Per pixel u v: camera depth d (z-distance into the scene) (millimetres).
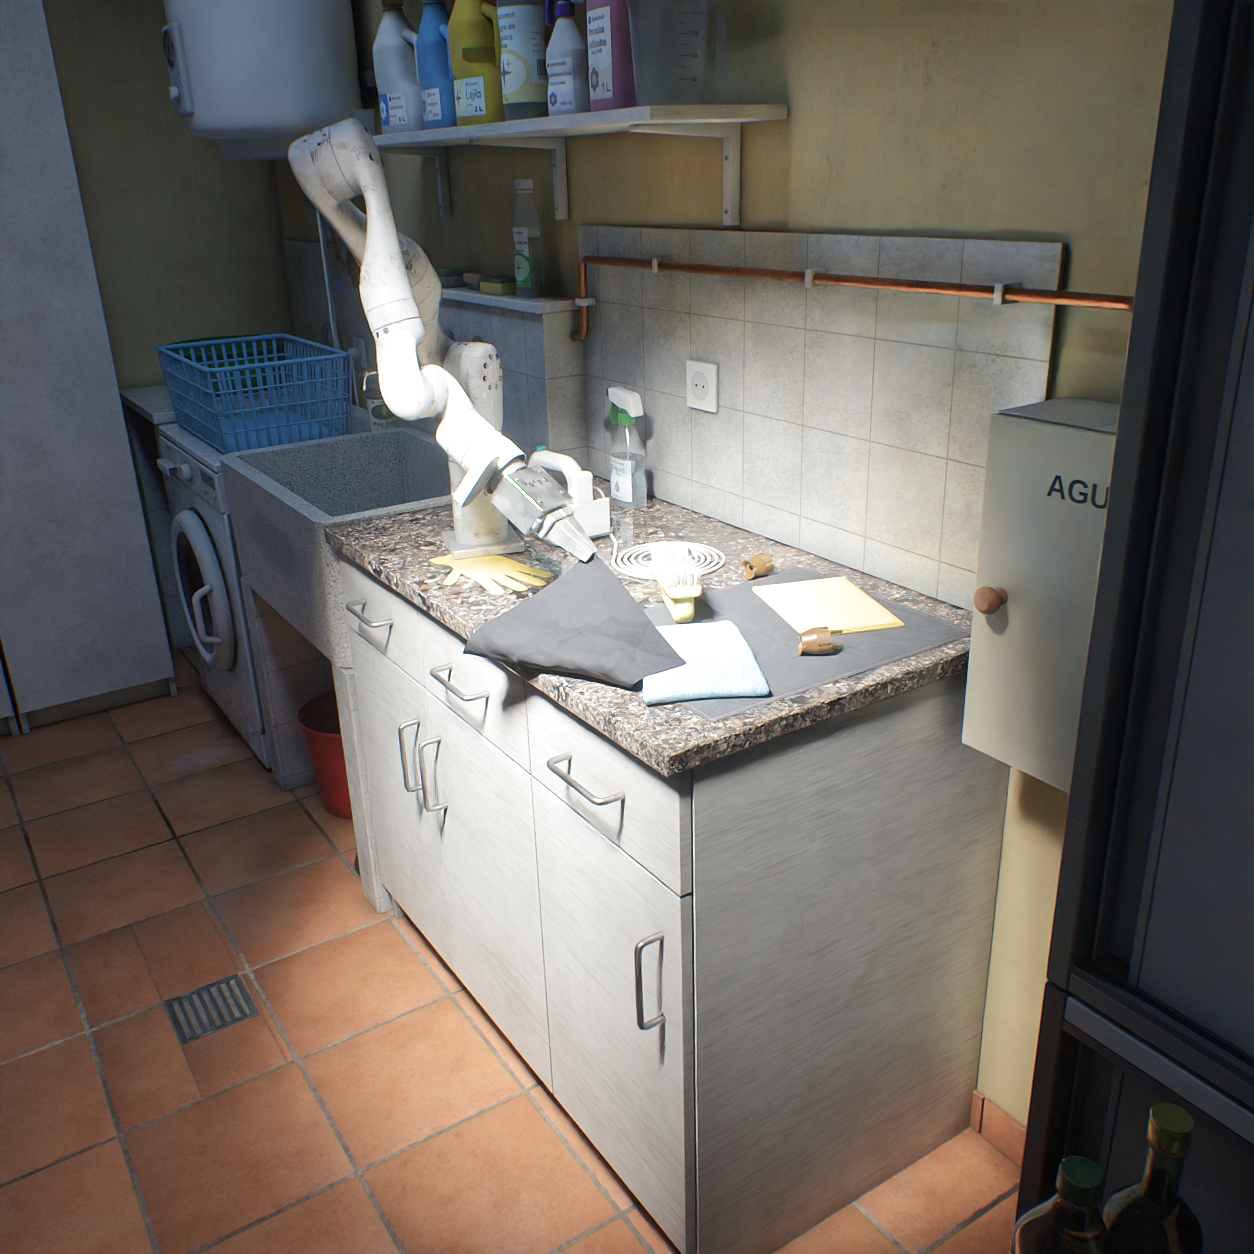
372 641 2111
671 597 1581
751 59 1758
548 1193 1795
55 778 3110
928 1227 1715
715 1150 1535
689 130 1760
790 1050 1560
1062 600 1330
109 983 2304
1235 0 801
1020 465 1336
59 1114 1984
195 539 2981
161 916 2508
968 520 1592
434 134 2155
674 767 1278
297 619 2469
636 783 1381
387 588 1974
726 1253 1620
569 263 2332
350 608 2050
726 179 1833
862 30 1565
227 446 2939
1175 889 1004
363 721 2275
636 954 1397
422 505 2256
